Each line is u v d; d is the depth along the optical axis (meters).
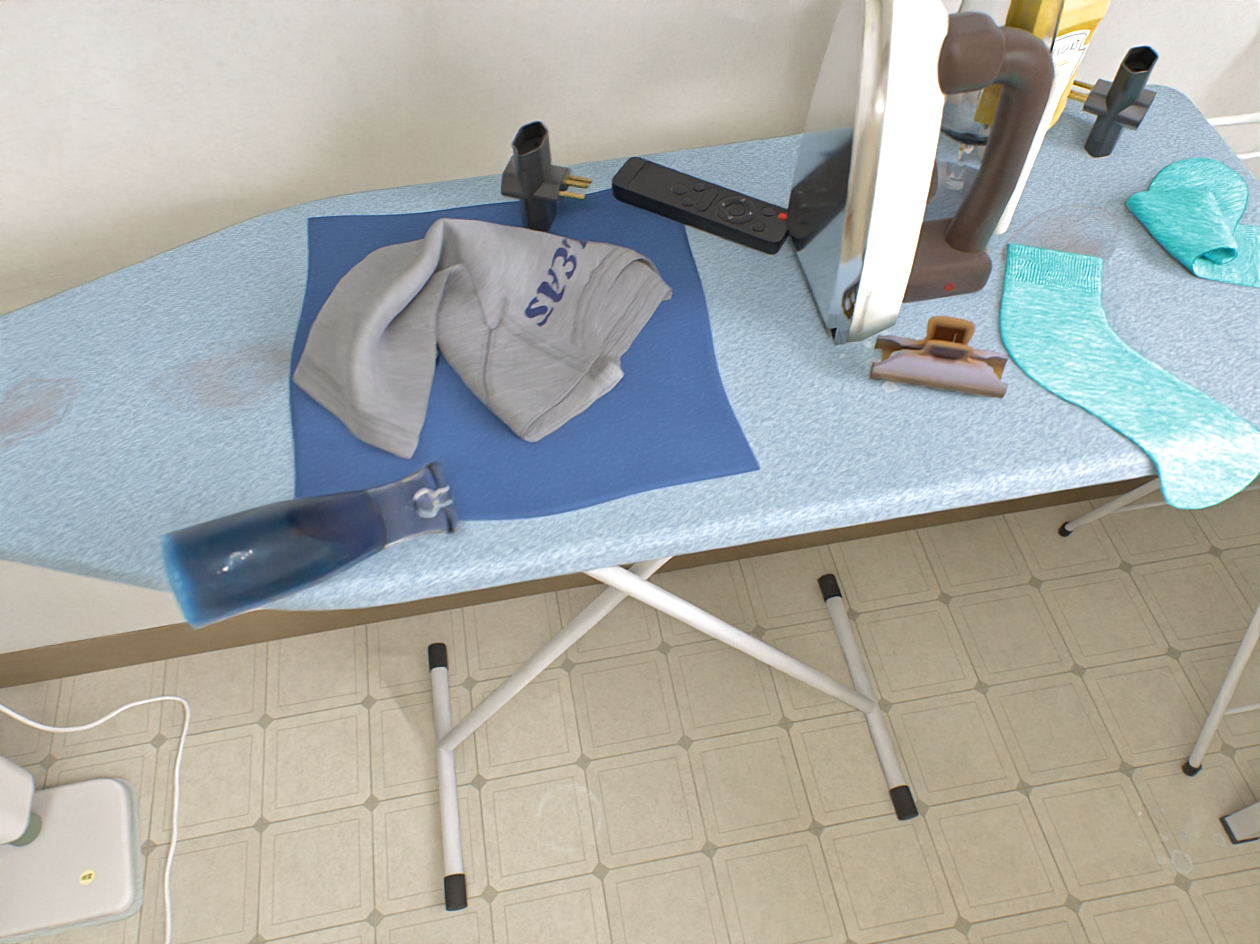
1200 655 1.505
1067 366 0.686
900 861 1.340
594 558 0.617
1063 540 1.621
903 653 1.512
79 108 0.788
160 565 0.610
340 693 1.489
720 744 1.435
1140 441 0.649
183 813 1.392
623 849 1.354
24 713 1.480
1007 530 1.634
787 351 0.701
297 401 0.680
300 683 1.499
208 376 0.696
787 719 1.455
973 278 0.710
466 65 0.816
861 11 0.541
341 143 0.854
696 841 1.358
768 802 1.387
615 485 0.637
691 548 0.629
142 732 1.460
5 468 0.653
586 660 1.512
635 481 0.638
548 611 1.561
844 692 1.358
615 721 1.457
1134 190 0.792
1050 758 1.418
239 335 0.718
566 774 1.413
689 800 1.390
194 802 1.401
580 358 0.692
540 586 1.557
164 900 1.328
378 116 0.839
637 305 0.725
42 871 1.320
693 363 0.695
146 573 0.610
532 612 1.560
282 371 0.697
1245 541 1.616
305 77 0.800
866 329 0.697
